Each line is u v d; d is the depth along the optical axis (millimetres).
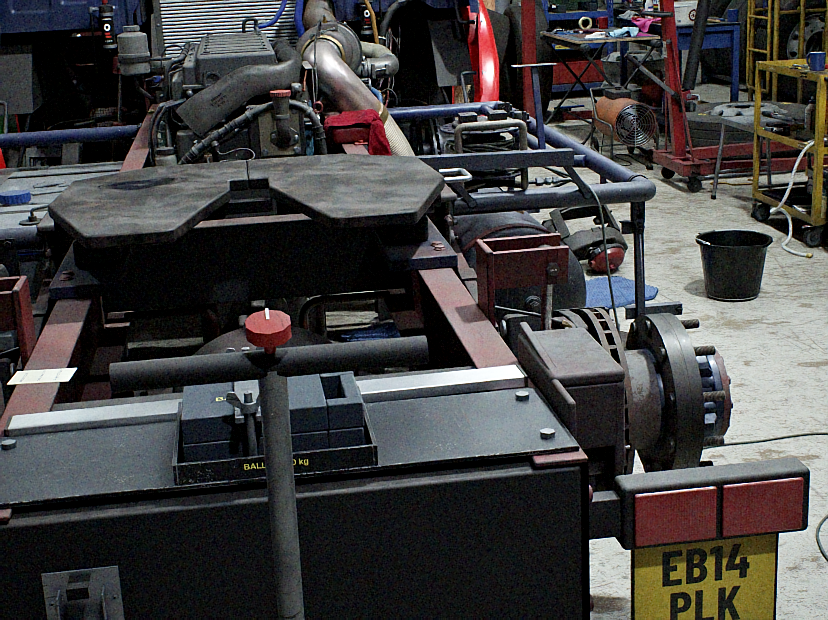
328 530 1715
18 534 1656
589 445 1963
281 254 3455
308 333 2842
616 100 9129
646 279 6067
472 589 1769
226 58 4562
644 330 2846
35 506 1704
